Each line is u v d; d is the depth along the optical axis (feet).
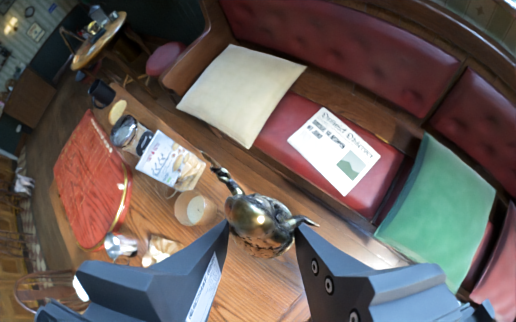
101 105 2.574
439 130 1.829
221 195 1.620
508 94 0.832
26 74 7.215
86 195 1.974
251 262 1.390
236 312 1.279
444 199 1.511
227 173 0.284
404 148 2.316
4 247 4.562
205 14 2.656
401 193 1.851
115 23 3.842
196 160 1.632
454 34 0.964
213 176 1.692
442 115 1.656
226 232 0.369
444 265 1.337
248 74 2.617
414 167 1.886
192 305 0.218
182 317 0.192
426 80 1.508
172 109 5.429
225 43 3.254
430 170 1.693
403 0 1.102
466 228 1.320
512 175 1.133
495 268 1.043
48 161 7.039
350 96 2.761
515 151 0.983
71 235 1.949
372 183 2.175
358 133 2.412
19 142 9.180
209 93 2.692
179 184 1.582
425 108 1.799
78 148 2.321
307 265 0.296
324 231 3.499
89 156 2.173
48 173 6.722
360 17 1.546
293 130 2.660
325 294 0.224
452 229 1.383
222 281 1.387
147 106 5.794
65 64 10.047
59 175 2.306
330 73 2.729
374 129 2.515
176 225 1.631
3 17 4.231
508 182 1.219
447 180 1.559
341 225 3.451
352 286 0.166
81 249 1.833
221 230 0.340
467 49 0.952
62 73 10.189
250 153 4.091
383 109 2.542
